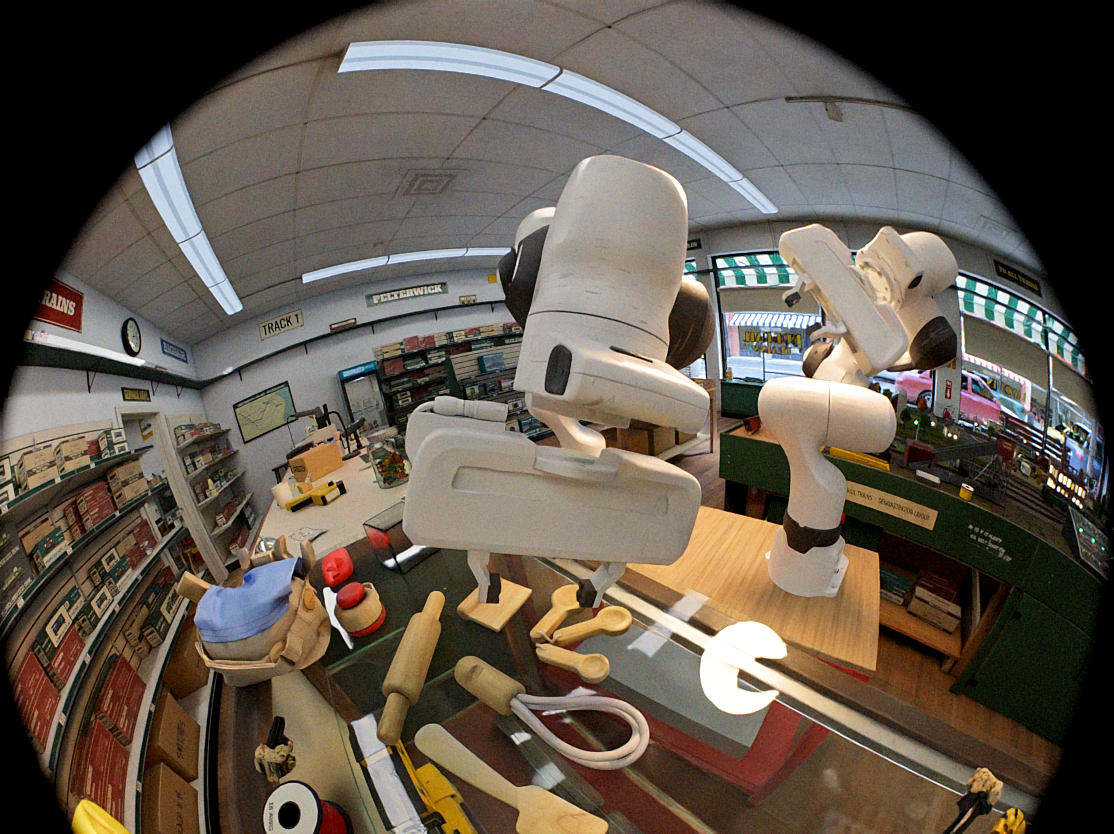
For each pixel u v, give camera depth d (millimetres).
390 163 1363
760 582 603
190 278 1290
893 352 211
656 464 215
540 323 162
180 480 2145
